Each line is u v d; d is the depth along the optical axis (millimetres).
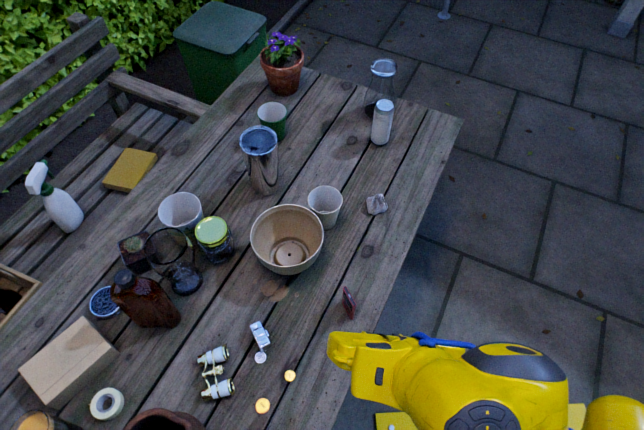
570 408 1012
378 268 1018
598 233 1963
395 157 1216
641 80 2588
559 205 2049
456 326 1702
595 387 1583
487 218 1998
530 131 2321
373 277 1005
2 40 1722
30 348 896
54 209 1296
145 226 1074
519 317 1729
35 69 1289
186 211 1053
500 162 2196
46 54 1314
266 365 886
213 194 1130
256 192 1127
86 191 1509
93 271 998
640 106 2456
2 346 897
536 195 2080
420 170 1192
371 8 2968
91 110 1530
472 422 395
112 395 838
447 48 2728
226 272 1003
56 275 991
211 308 954
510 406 402
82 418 823
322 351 905
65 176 1525
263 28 1828
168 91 1523
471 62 2653
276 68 1245
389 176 1177
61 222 1339
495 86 2529
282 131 1213
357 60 2641
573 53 2727
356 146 1238
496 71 2608
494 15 2950
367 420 1504
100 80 1583
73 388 829
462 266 1854
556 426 444
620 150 2259
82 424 818
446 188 2092
